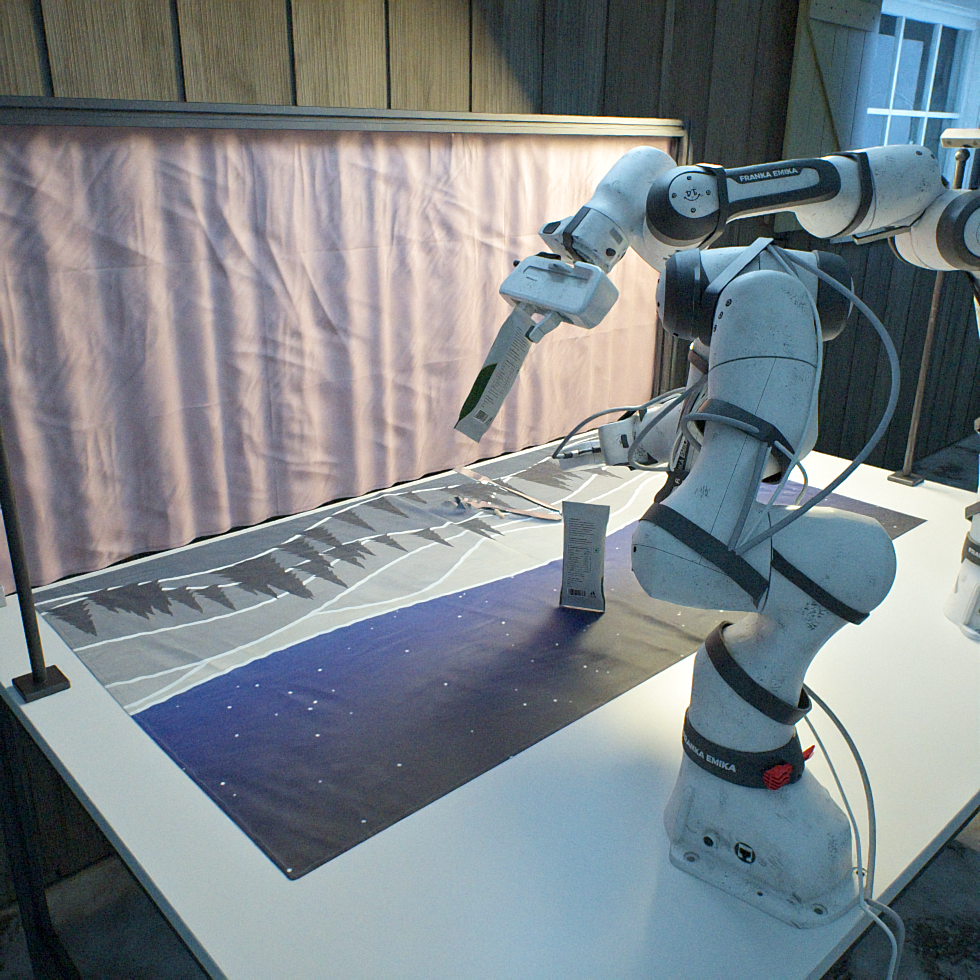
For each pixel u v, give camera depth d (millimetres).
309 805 1082
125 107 1451
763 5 3033
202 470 1768
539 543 1792
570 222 1290
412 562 1706
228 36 1878
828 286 1019
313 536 1813
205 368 1711
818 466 2239
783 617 909
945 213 1248
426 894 957
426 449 2144
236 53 1898
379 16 2098
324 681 1329
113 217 1532
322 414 1923
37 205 1448
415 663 1377
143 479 1693
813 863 930
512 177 2090
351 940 901
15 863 1653
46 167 1445
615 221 1272
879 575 882
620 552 1757
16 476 1535
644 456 1435
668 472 1299
